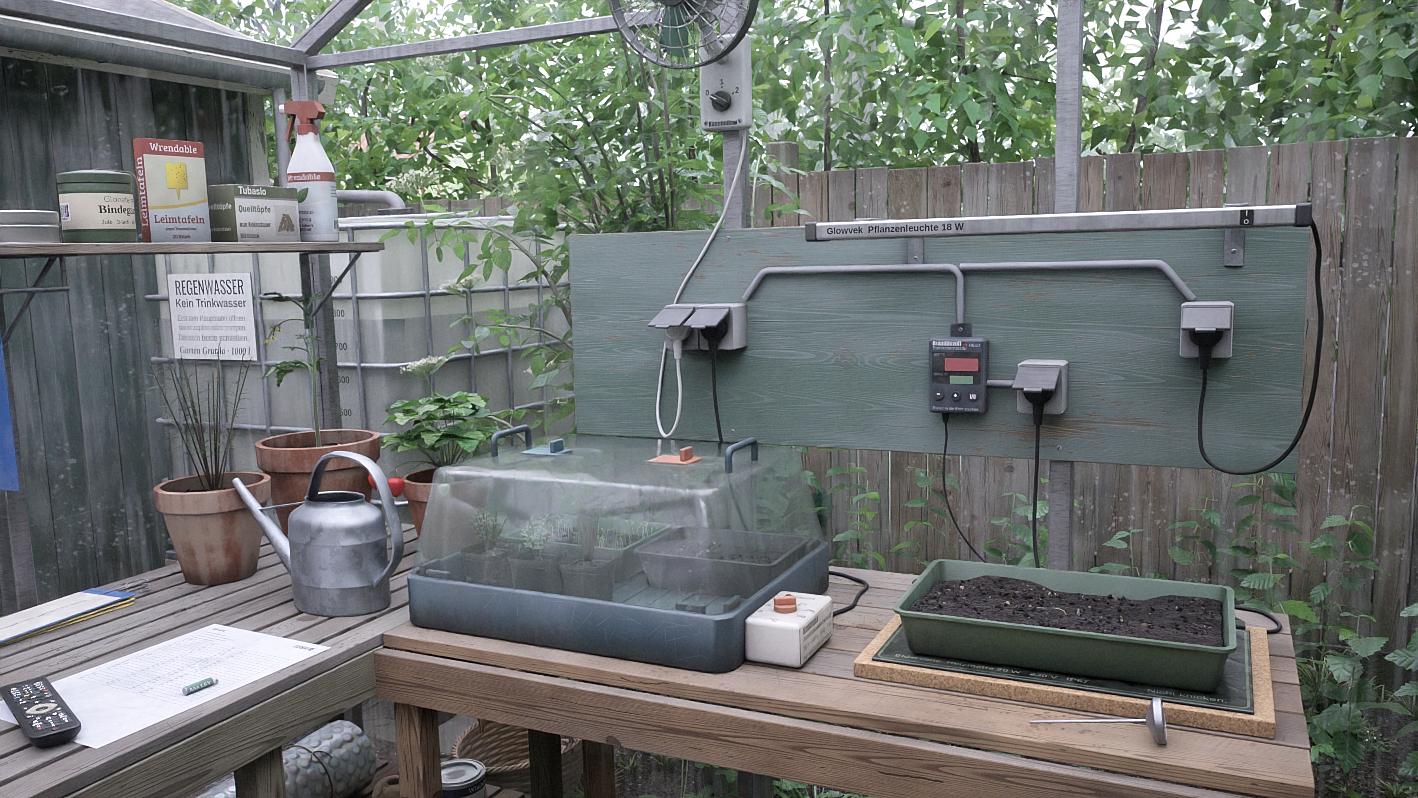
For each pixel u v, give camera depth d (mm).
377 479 1591
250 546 1814
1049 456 1625
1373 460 3015
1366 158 2928
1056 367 1545
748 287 1790
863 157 4453
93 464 3982
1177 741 1141
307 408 3088
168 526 1776
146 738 1216
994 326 1634
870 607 1601
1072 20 1548
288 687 1390
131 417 4113
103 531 4027
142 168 1759
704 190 2419
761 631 1366
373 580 1619
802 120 4406
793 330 1775
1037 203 3306
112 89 3996
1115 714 1205
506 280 3314
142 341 4145
